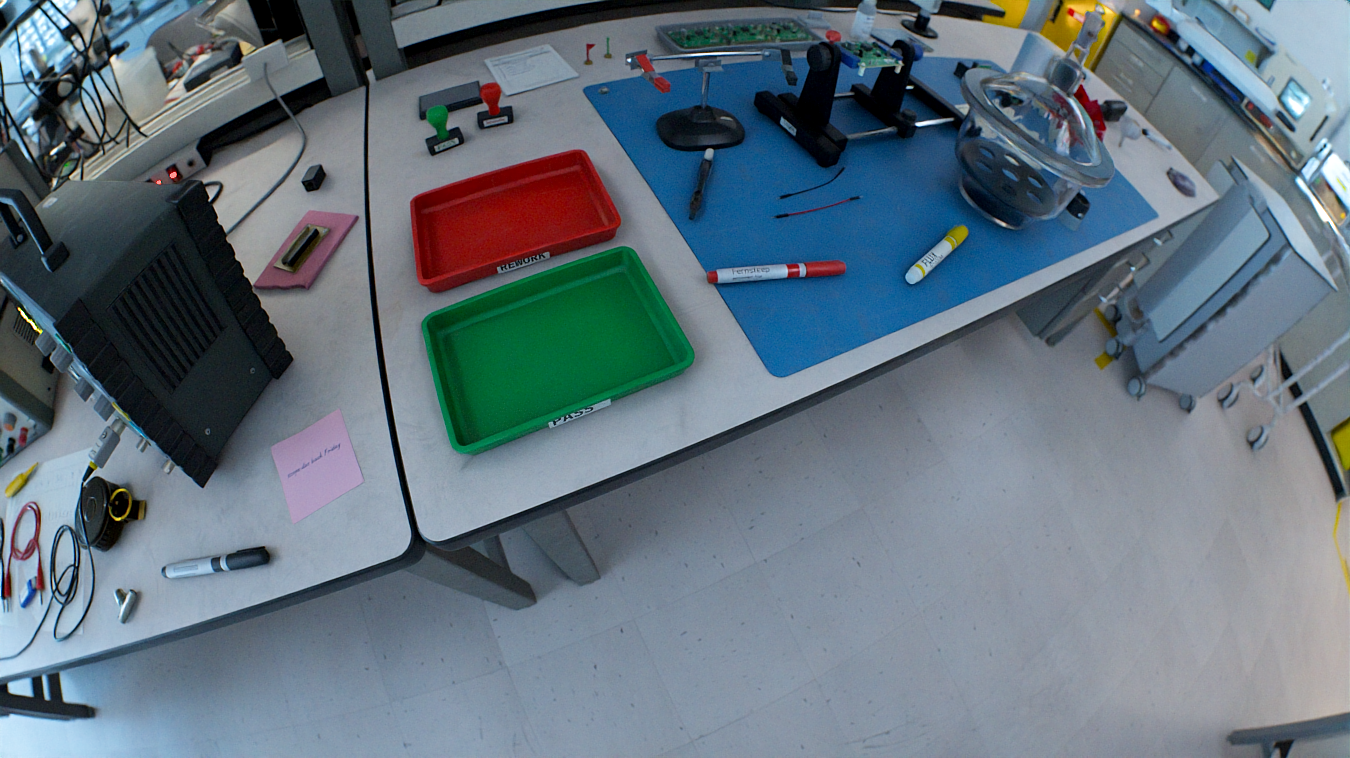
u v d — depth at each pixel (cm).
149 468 33.3
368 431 37.4
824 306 45.3
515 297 43.1
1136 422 135.7
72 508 29.4
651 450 38.1
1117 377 144.5
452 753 87.0
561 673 98.4
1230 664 89.1
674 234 48.8
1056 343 144.2
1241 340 100.6
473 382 39.7
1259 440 126.1
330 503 34.2
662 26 70.1
